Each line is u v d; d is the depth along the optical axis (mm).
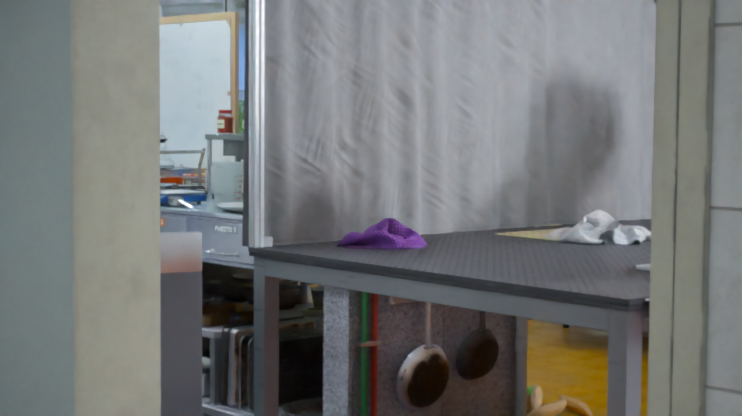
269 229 3874
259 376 3793
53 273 1893
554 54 4561
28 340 1875
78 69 1953
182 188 6376
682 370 1183
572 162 4625
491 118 4390
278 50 3834
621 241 3941
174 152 9726
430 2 4183
